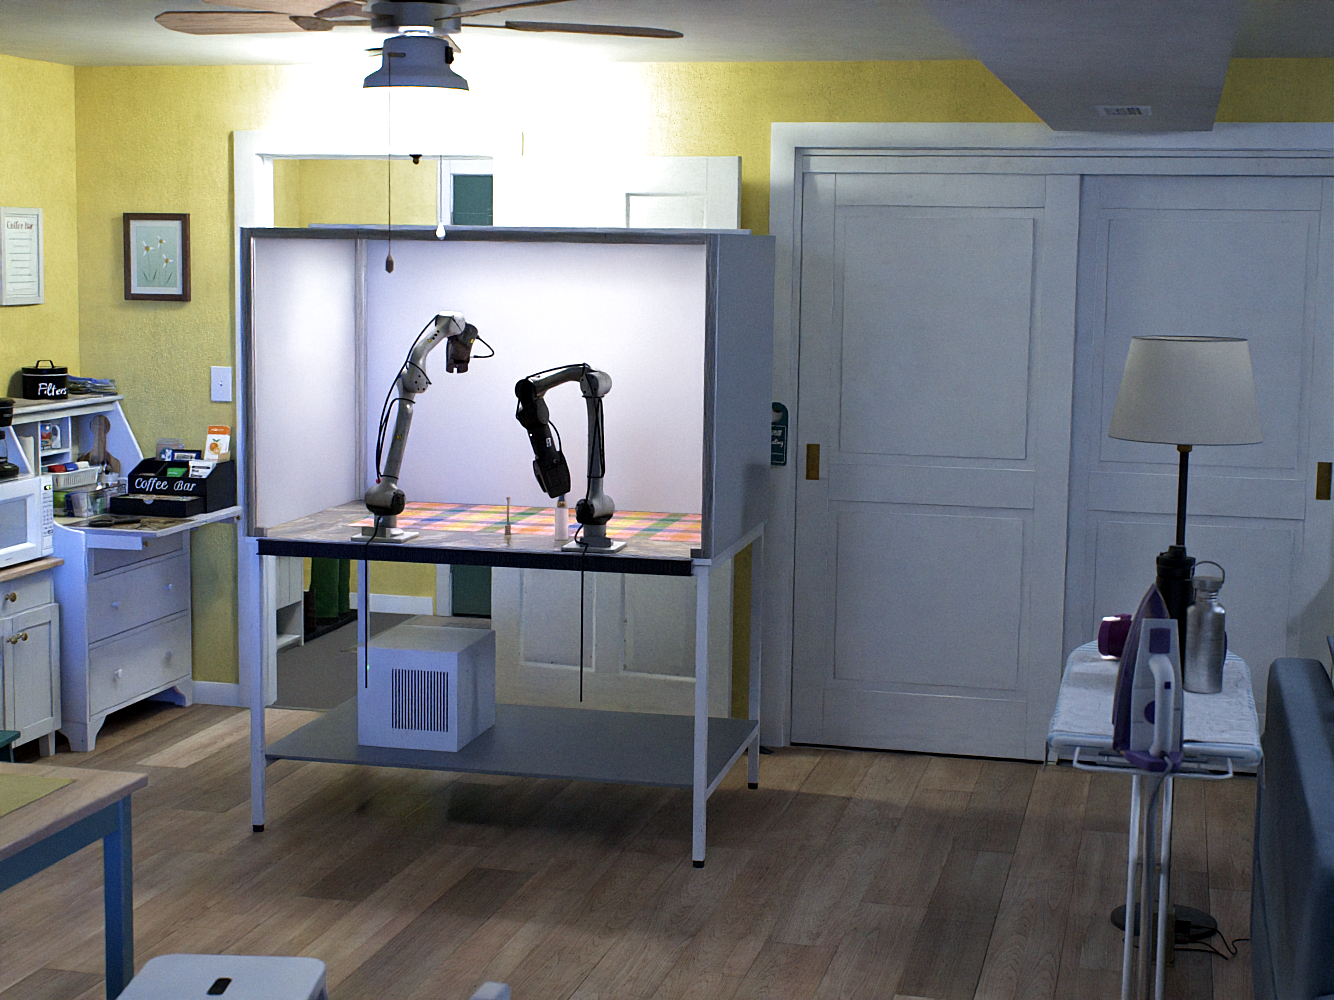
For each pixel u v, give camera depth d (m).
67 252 7.575
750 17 5.605
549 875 5.688
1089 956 5.098
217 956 3.131
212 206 7.491
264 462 6.074
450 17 3.781
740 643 7.190
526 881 5.630
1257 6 5.183
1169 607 3.961
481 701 6.333
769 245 6.341
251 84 7.403
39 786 3.211
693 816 5.761
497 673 7.359
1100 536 6.904
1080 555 6.924
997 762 7.010
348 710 6.636
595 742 6.260
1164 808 4.118
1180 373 5.045
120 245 7.597
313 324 6.400
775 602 7.125
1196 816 6.375
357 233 5.783
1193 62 4.220
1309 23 5.550
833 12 5.456
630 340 6.582
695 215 6.905
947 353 6.918
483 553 5.768
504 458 6.718
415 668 6.114
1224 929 5.317
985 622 6.987
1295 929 3.449
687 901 5.480
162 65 7.468
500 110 7.188
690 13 5.530
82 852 5.834
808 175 6.963
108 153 7.568
